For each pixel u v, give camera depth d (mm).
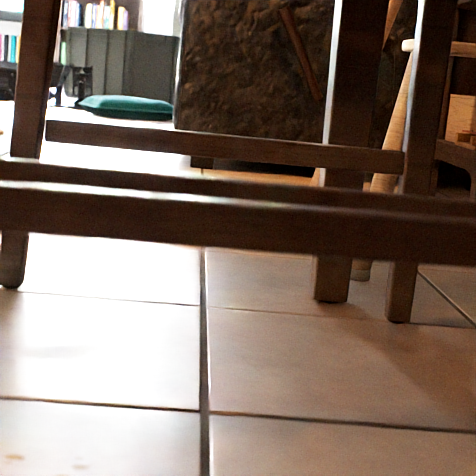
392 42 2231
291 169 2518
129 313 919
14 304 912
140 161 2351
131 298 978
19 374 716
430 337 936
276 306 1002
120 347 807
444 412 721
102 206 455
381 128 2268
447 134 2102
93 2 8116
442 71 923
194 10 2205
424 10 913
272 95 2242
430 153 939
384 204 558
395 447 642
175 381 733
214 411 679
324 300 1033
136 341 829
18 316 872
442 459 629
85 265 1114
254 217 463
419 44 921
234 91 2238
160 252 1233
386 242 472
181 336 857
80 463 570
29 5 911
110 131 942
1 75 4346
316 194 557
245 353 823
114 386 709
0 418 627
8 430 609
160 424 643
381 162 949
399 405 727
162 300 982
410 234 472
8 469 552
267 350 839
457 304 1094
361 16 972
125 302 959
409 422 692
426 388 775
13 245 957
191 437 626
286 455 610
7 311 885
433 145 938
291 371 785
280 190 557
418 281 1205
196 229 461
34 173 554
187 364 778
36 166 554
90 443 600
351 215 468
